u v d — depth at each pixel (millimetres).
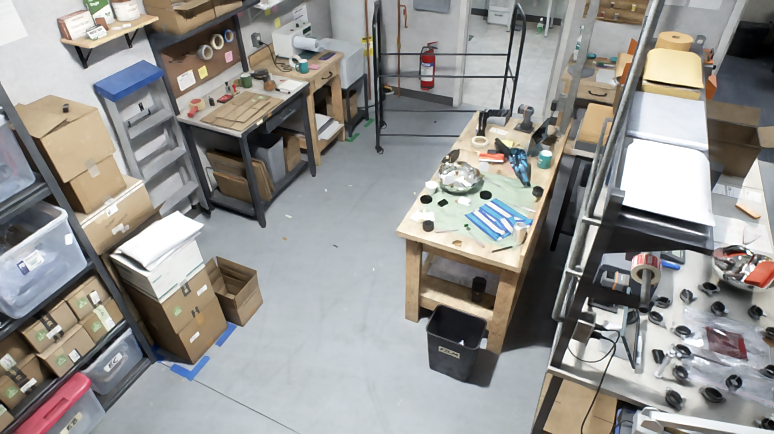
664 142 1673
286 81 3854
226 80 3895
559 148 3188
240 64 3993
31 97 2590
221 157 3781
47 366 2324
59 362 2327
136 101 3189
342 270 3487
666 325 1979
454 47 4928
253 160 3766
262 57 4185
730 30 3805
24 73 2526
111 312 2547
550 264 3477
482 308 2893
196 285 2737
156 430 2616
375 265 3517
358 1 4538
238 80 3786
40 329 2241
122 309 2601
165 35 3033
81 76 2808
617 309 2035
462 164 2938
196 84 3587
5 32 2396
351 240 3726
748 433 1492
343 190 4215
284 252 3645
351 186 4256
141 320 2886
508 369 2842
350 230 3814
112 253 2546
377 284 3376
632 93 1146
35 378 2299
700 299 2076
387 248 3648
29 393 2291
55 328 2309
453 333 2834
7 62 2440
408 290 2947
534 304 3205
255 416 2663
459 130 4935
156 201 3571
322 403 2711
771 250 2286
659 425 1626
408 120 5119
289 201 4117
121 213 2572
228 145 4126
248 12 3907
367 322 3130
